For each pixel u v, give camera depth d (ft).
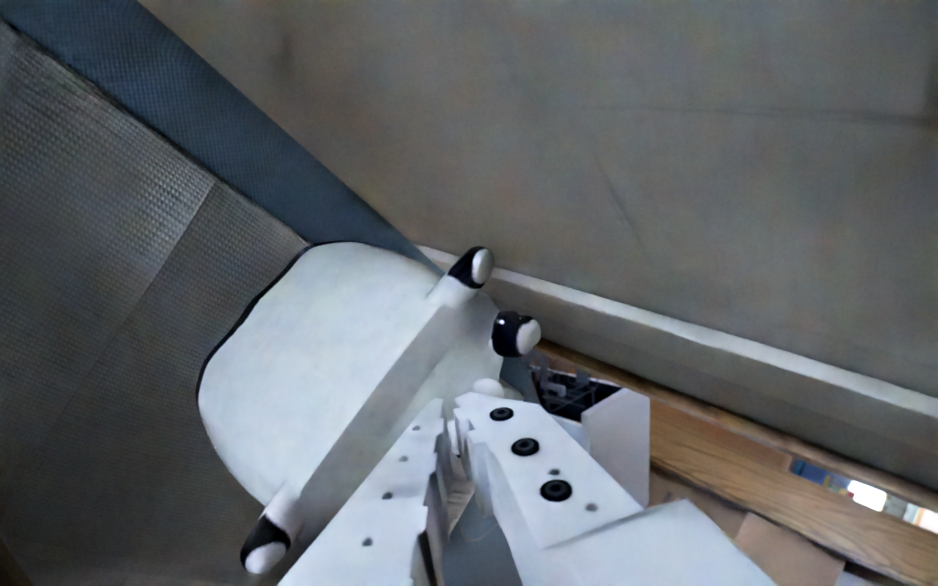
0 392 0.443
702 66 0.460
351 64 0.827
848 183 0.481
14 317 0.441
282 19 0.799
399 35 0.680
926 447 0.845
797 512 4.058
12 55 0.382
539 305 1.478
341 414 0.391
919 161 0.400
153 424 0.568
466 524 1.110
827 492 3.998
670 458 4.930
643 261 0.927
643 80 0.521
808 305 0.739
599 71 0.545
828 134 0.443
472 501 1.101
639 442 4.265
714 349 1.030
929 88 0.333
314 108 1.100
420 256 0.815
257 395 0.444
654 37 0.461
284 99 1.145
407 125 0.933
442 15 0.595
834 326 0.748
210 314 0.586
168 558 0.619
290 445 0.397
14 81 0.391
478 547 1.174
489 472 0.297
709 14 0.404
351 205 0.696
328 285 0.495
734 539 4.469
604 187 0.765
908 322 0.620
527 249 1.206
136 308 0.525
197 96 0.519
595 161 0.714
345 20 0.711
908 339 0.653
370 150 1.159
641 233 0.834
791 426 1.557
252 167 0.584
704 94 0.491
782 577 4.002
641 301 1.118
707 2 0.394
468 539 1.133
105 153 0.466
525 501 0.235
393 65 0.762
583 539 0.171
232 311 0.605
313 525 0.382
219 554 0.674
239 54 1.030
